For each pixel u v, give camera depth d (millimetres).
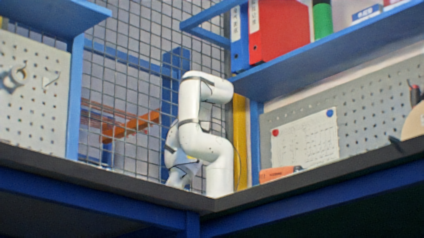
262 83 3074
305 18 3192
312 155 2972
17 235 2319
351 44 2793
